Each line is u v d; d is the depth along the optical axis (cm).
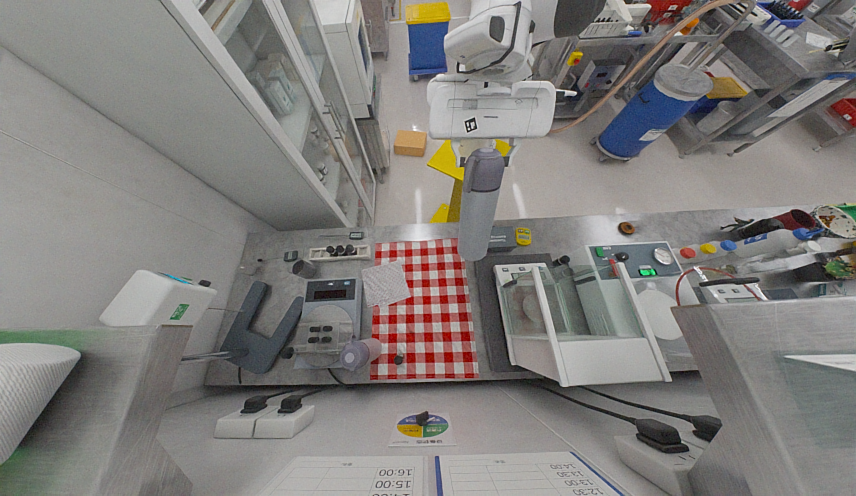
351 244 87.6
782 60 135.1
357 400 62.3
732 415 14.4
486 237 42.2
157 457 21.9
